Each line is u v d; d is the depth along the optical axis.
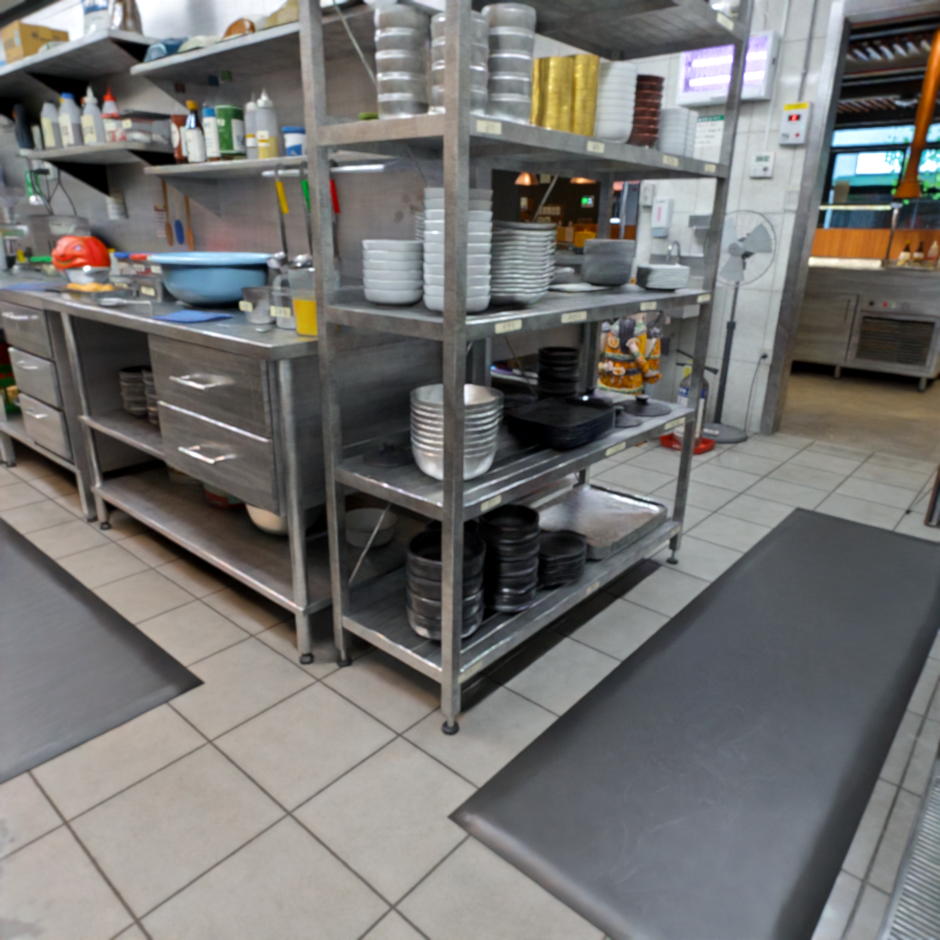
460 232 1.206
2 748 1.501
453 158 1.163
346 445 1.785
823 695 1.731
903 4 3.100
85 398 2.409
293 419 1.592
